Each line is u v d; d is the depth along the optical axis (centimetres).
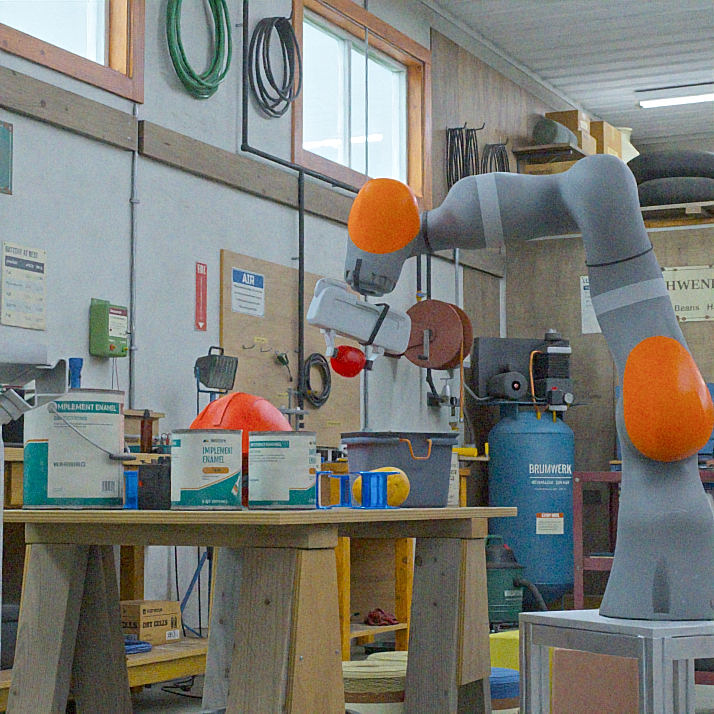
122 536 255.2
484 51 1016.2
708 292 964.5
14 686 256.2
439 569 294.4
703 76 1108.7
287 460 248.0
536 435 927.3
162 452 548.0
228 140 720.1
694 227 972.9
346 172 824.0
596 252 284.5
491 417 999.6
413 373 895.7
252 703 235.2
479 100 1002.4
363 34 861.6
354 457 298.1
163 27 674.6
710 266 965.3
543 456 926.5
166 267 669.4
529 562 921.1
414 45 909.9
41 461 250.3
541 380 953.2
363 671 363.6
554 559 923.0
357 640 810.6
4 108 575.5
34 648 256.5
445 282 943.0
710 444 915.6
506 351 960.5
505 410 951.4
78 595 258.8
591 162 283.9
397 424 873.6
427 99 924.2
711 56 1058.8
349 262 291.7
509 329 1019.4
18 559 571.9
